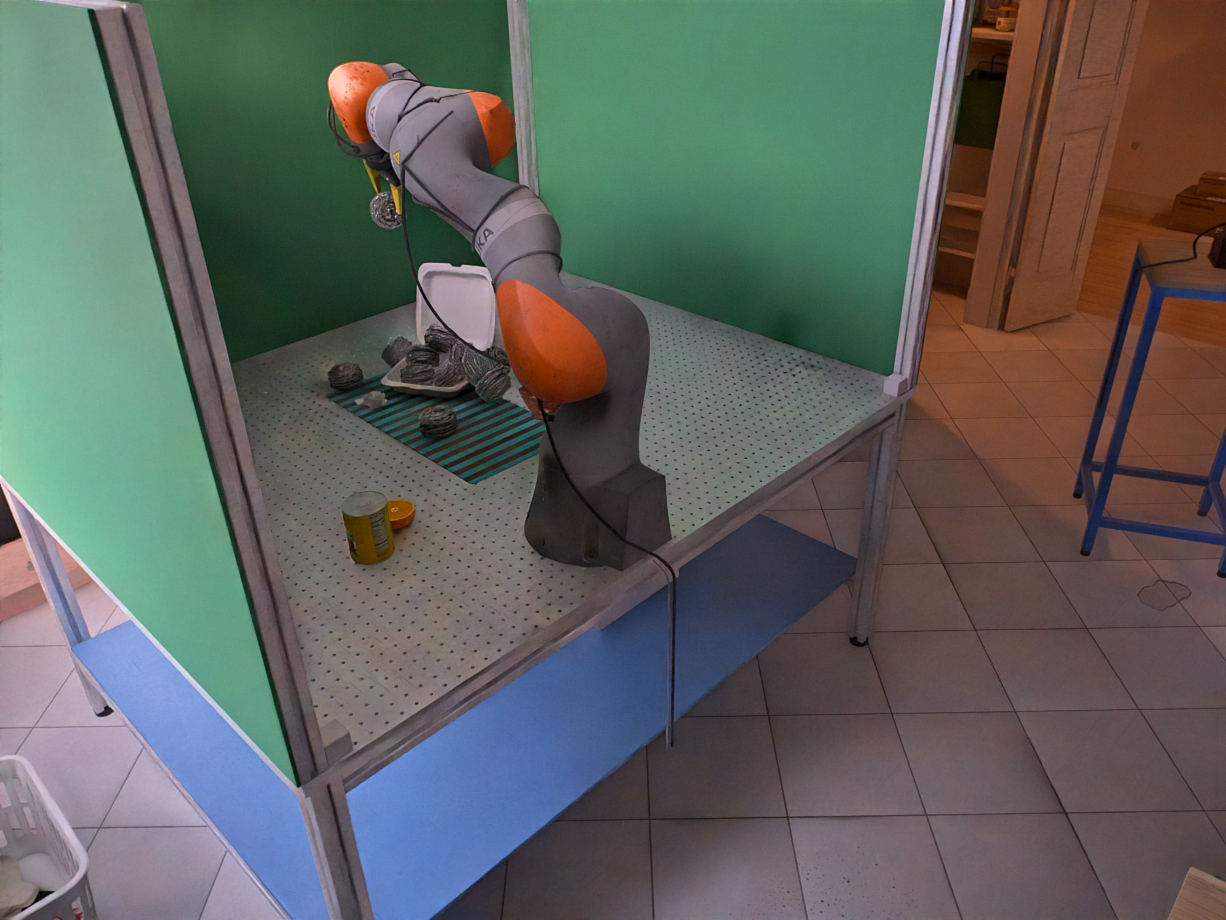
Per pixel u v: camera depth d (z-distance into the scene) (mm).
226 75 2136
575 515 1616
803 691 2428
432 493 1848
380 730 1327
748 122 2248
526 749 1973
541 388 1480
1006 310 4349
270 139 2257
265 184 2285
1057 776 2182
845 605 2714
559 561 1645
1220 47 5300
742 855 2021
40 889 1978
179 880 1996
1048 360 4070
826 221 2202
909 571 2842
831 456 2048
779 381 2236
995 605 2701
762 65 2165
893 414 2204
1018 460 3373
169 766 1953
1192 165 5607
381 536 1639
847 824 2082
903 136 1996
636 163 2541
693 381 2245
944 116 1879
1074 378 3918
